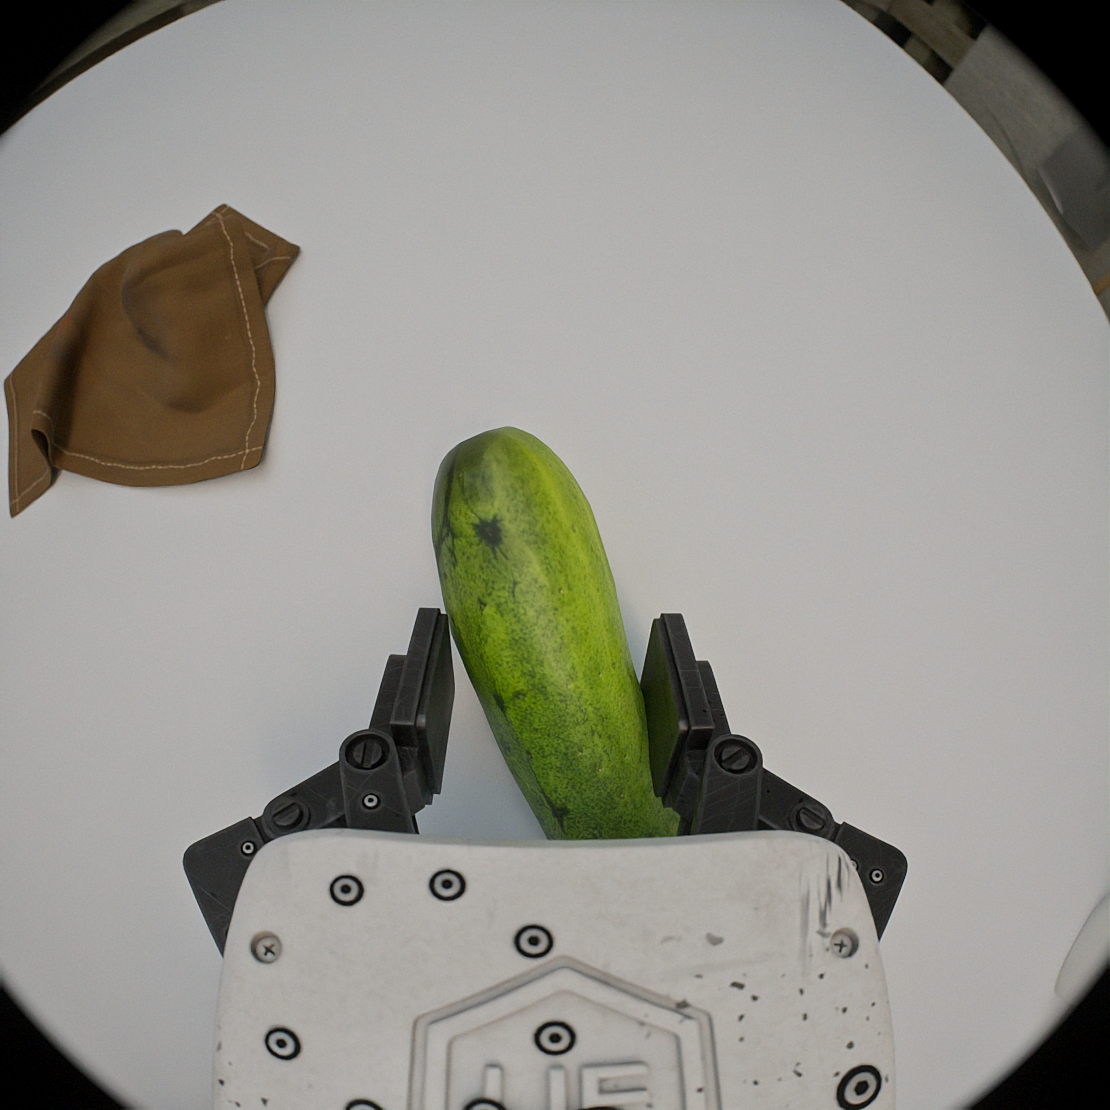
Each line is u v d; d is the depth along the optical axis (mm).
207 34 227
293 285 187
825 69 269
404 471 178
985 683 187
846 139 245
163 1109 106
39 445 140
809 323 206
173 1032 125
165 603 162
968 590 194
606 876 70
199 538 167
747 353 199
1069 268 271
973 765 181
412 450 180
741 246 210
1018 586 198
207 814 151
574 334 193
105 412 164
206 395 168
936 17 602
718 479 188
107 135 199
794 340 204
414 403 182
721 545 184
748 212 216
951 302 225
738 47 257
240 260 160
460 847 73
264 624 165
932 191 248
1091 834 182
